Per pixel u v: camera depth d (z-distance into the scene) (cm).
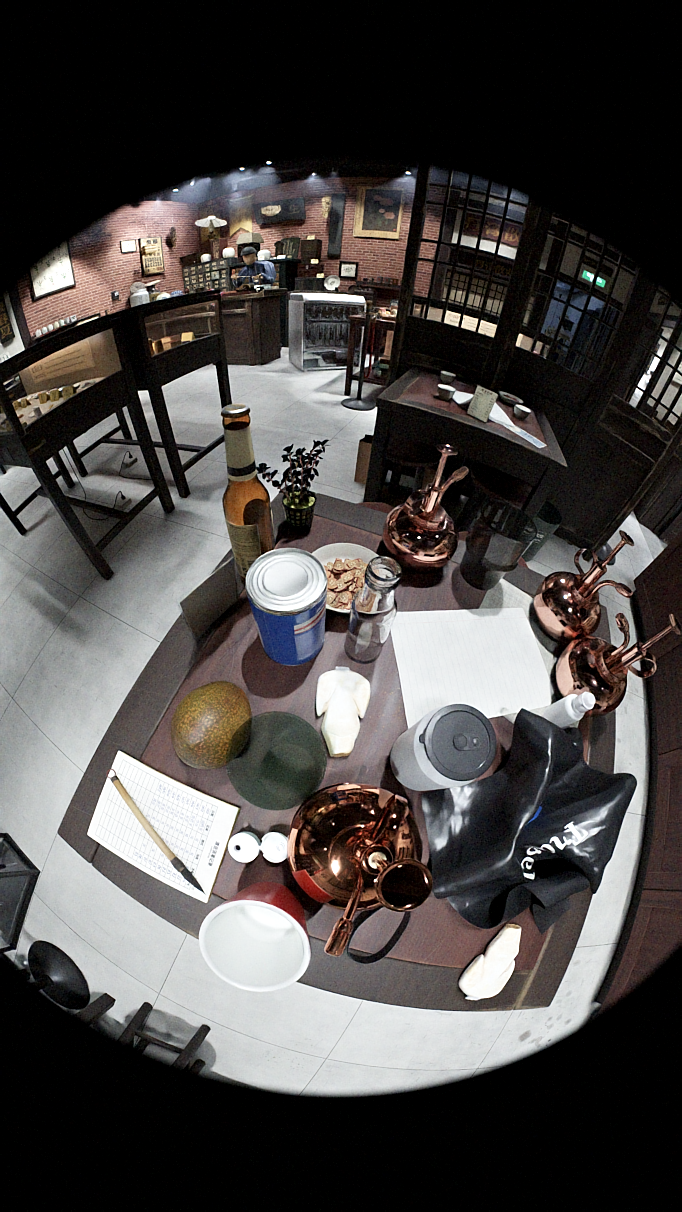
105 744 28.1
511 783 26.1
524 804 21.3
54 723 91.4
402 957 19.4
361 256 255.2
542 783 21.6
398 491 171.7
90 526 147.3
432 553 38.3
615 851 76.1
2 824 64.8
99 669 105.4
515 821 20.7
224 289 305.3
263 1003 50.9
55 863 64.2
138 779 26.1
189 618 30.3
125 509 154.8
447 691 34.4
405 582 42.2
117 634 114.0
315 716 32.3
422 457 112.9
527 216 36.6
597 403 89.8
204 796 26.2
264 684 33.7
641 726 104.6
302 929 15.2
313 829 19.4
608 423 94.9
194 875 22.0
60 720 92.5
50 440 71.1
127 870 21.6
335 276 276.9
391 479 162.1
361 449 154.6
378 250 241.0
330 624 38.1
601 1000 35.7
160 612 120.8
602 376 78.8
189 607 28.7
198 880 21.8
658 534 194.3
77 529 100.1
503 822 22.1
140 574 130.5
